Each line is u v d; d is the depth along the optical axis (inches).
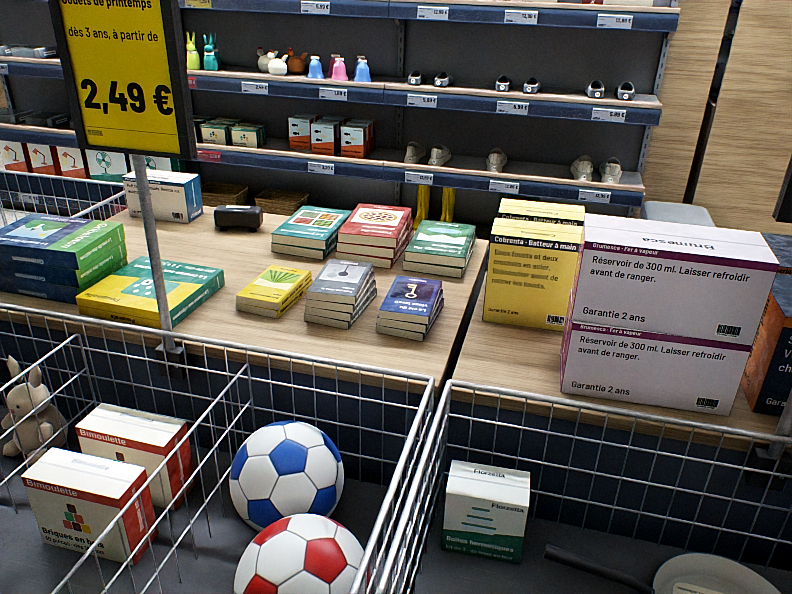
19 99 166.71
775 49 121.30
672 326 44.94
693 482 48.07
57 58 149.74
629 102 117.24
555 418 48.65
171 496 50.54
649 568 47.50
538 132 137.09
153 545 48.25
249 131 141.41
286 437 46.62
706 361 45.63
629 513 50.90
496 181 129.87
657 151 134.75
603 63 127.90
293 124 141.74
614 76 128.45
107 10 41.92
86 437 50.13
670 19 111.93
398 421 52.71
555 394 49.16
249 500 45.21
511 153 140.55
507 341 55.80
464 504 45.91
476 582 46.07
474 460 52.51
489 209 147.57
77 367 59.64
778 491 44.91
